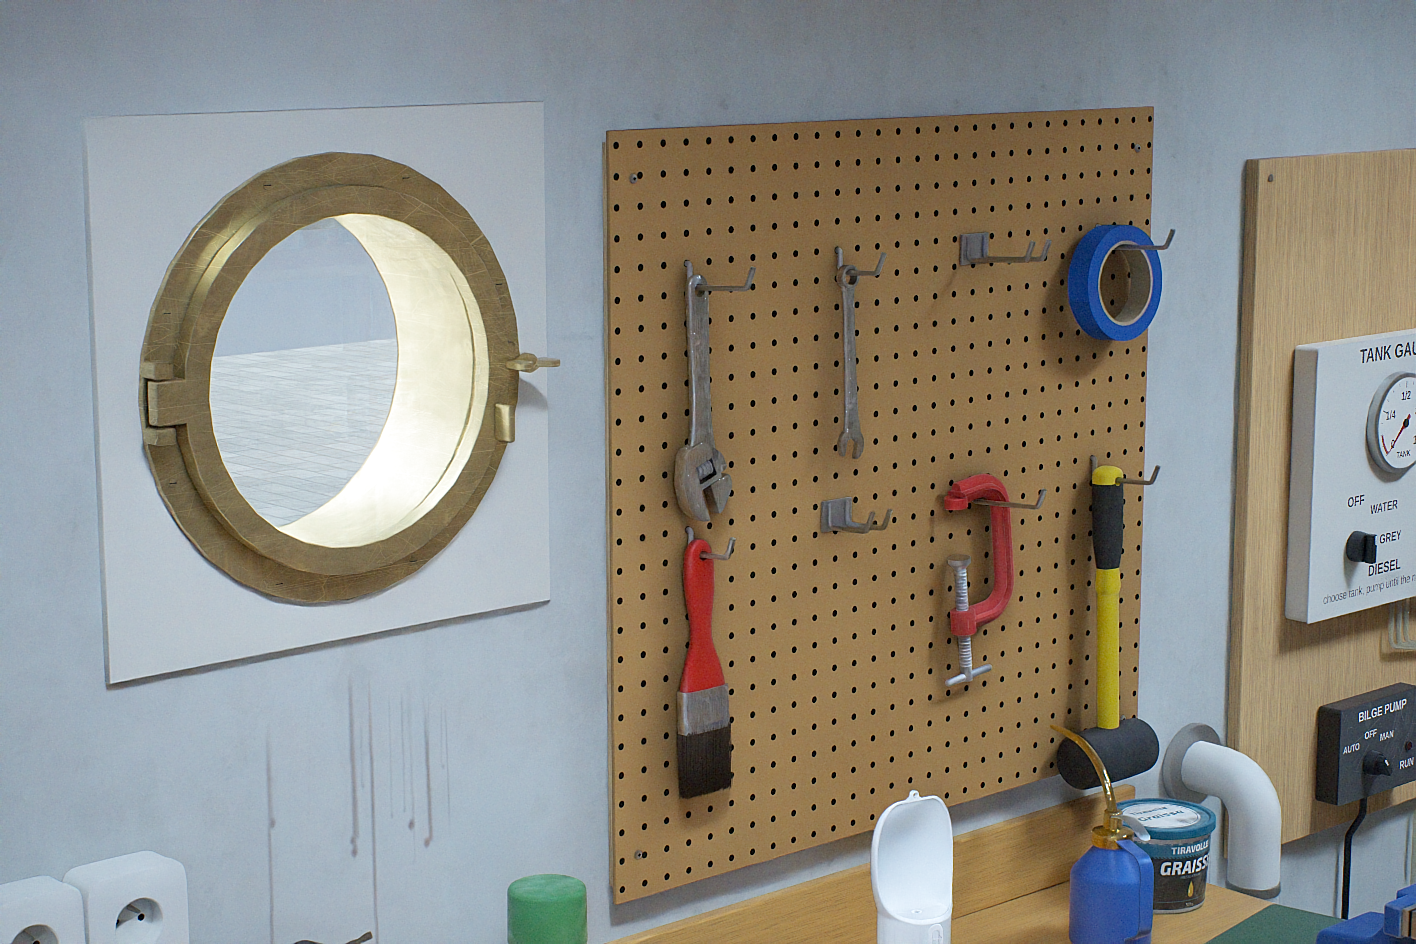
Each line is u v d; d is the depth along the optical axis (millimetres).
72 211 1874
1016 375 2535
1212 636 2837
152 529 1942
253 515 1970
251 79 1957
